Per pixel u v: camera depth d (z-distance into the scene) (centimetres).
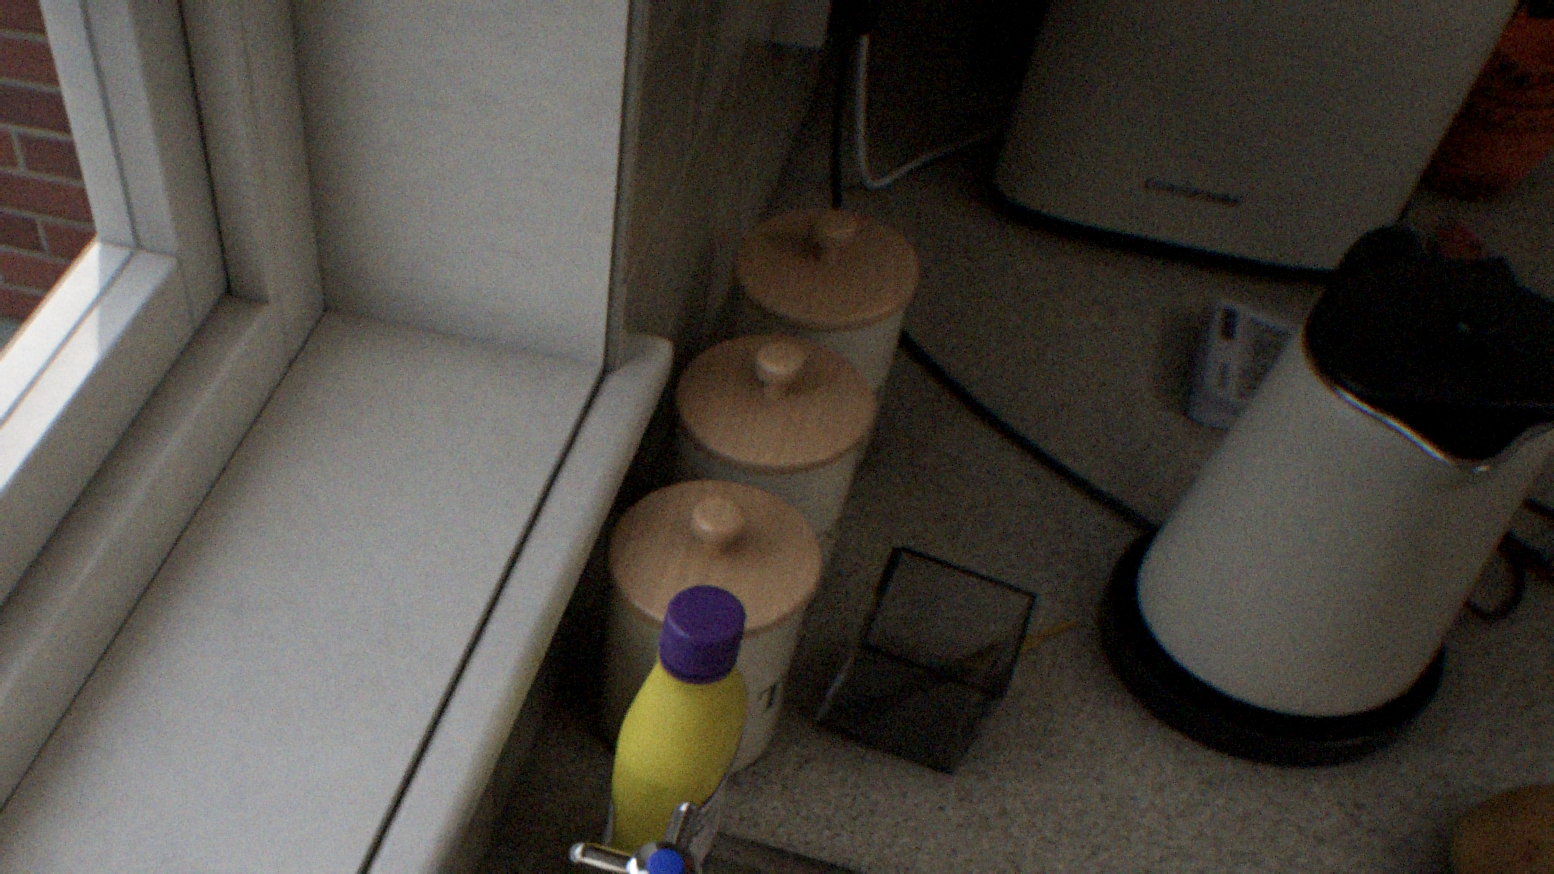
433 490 75.1
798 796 83.9
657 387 79.8
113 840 64.3
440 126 72.0
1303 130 97.4
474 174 73.4
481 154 72.4
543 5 65.4
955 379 102.4
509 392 78.9
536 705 85.0
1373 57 93.0
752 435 81.2
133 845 64.0
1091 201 106.8
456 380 79.7
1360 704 80.1
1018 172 108.6
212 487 76.7
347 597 71.4
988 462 97.7
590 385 78.7
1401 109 94.7
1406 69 93.0
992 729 85.7
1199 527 79.8
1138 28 97.1
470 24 67.4
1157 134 101.4
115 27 63.0
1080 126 103.4
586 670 90.1
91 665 69.5
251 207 72.4
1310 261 103.7
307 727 67.1
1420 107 94.6
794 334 88.0
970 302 106.8
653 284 82.1
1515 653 86.3
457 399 78.8
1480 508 70.1
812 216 91.8
